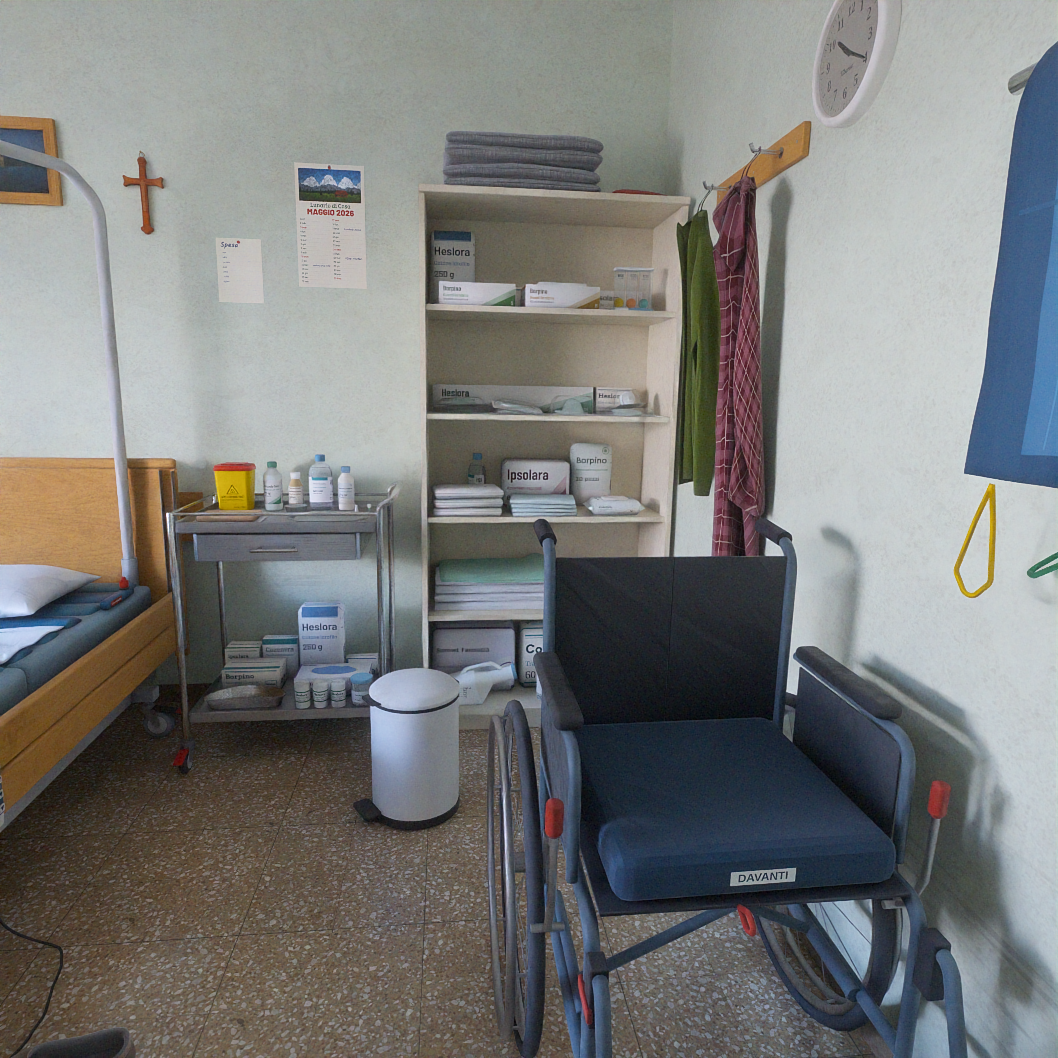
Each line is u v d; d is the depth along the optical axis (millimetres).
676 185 2420
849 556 1387
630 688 1327
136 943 1525
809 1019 1368
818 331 1500
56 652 1806
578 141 2172
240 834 1902
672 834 966
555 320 2480
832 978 1438
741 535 1775
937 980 925
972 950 1065
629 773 1119
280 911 1625
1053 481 780
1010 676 991
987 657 1034
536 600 2510
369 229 2468
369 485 2630
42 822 1939
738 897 948
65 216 2357
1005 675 1000
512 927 1076
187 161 2367
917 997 970
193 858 1802
